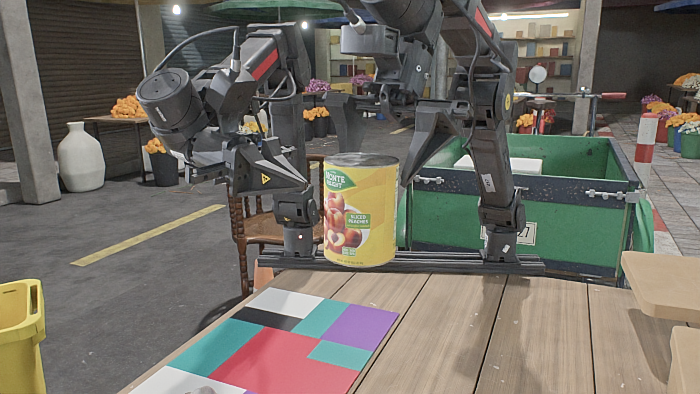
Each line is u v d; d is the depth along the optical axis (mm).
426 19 501
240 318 792
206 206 4172
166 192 4648
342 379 636
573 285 901
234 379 639
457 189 1870
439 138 514
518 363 671
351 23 430
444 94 4585
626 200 1620
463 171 1842
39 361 1261
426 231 1974
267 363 672
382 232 472
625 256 802
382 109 512
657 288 689
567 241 1761
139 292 2606
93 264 2983
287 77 779
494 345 714
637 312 802
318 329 756
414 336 741
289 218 945
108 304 2479
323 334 742
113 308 2437
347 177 454
